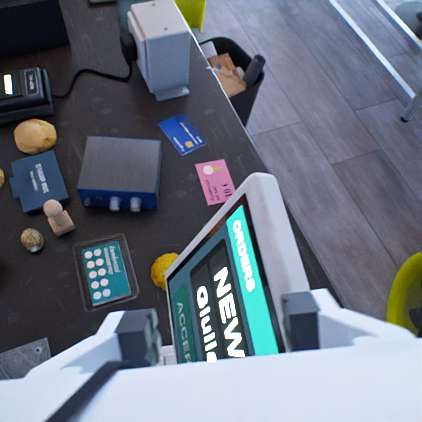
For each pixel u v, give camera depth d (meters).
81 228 0.605
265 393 0.064
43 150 0.665
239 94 1.361
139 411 0.064
